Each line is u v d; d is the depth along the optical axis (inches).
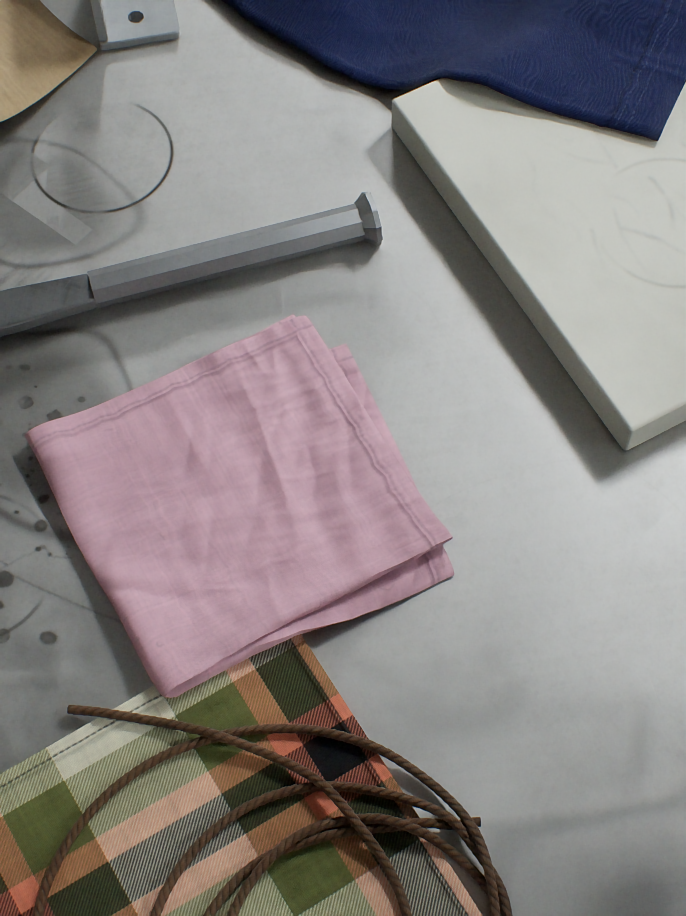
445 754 24.33
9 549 26.05
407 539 25.71
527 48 29.39
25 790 23.99
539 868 23.50
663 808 23.88
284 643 25.02
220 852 23.51
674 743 24.35
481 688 24.81
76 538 25.88
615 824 23.78
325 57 30.45
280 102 30.31
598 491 26.36
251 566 25.64
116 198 29.32
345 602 25.33
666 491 26.34
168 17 31.08
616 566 25.73
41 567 25.89
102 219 29.10
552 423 26.97
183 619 25.08
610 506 26.23
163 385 27.25
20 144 29.94
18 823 23.76
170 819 23.75
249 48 30.94
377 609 25.45
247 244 28.01
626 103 28.88
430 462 26.67
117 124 30.12
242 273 28.50
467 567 25.77
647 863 23.51
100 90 30.51
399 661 25.04
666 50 29.45
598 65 29.33
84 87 30.56
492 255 28.12
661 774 24.13
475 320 27.96
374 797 23.85
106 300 27.80
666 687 24.77
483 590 25.57
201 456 26.57
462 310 28.06
